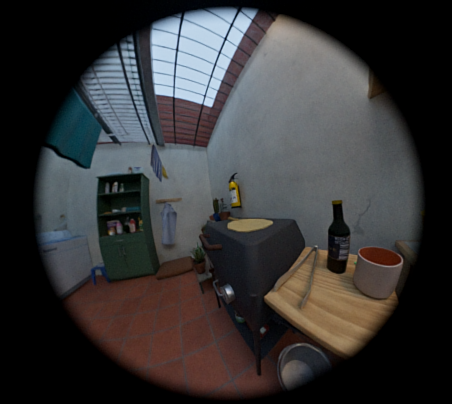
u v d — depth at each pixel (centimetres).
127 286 64.0
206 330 36.0
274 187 57.1
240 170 90.0
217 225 47.6
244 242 19.9
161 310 47.5
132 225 98.2
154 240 128.9
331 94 15.6
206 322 42.5
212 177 177.8
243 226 33.9
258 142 63.0
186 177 173.1
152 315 40.1
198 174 187.3
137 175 104.4
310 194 37.3
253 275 15.6
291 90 29.4
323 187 31.4
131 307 40.1
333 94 14.9
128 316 30.5
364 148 13.8
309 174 36.4
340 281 9.7
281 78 30.0
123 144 107.0
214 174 164.9
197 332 33.9
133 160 119.6
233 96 78.8
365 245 15.7
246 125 70.9
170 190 154.4
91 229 69.7
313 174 34.6
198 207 179.4
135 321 29.2
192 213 171.6
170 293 70.1
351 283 7.8
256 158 68.0
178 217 156.8
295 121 35.3
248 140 72.6
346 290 7.3
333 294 8.3
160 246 132.6
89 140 30.6
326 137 25.3
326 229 31.0
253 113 60.2
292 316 8.2
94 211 76.3
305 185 39.1
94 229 73.0
